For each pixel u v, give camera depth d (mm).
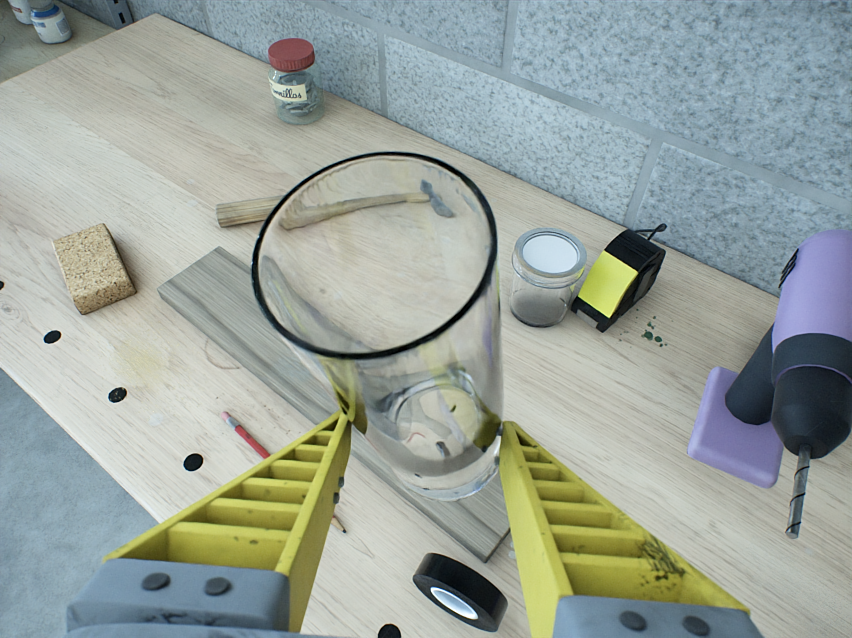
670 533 530
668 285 708
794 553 519
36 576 1363
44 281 722
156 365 645
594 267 645
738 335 662
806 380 364
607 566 125
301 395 600
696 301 693
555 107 732
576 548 137
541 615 126
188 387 628
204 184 830
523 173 829
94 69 1019
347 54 900
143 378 635
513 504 170
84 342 665
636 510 543
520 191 815
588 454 577
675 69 615
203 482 564
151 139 895
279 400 617
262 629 104
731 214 675
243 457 579
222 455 580
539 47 695
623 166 724
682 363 640
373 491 557
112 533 1422
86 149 882
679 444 583
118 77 1002
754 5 537
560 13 654
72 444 1565
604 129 709
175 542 127
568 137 747
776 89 568
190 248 754
